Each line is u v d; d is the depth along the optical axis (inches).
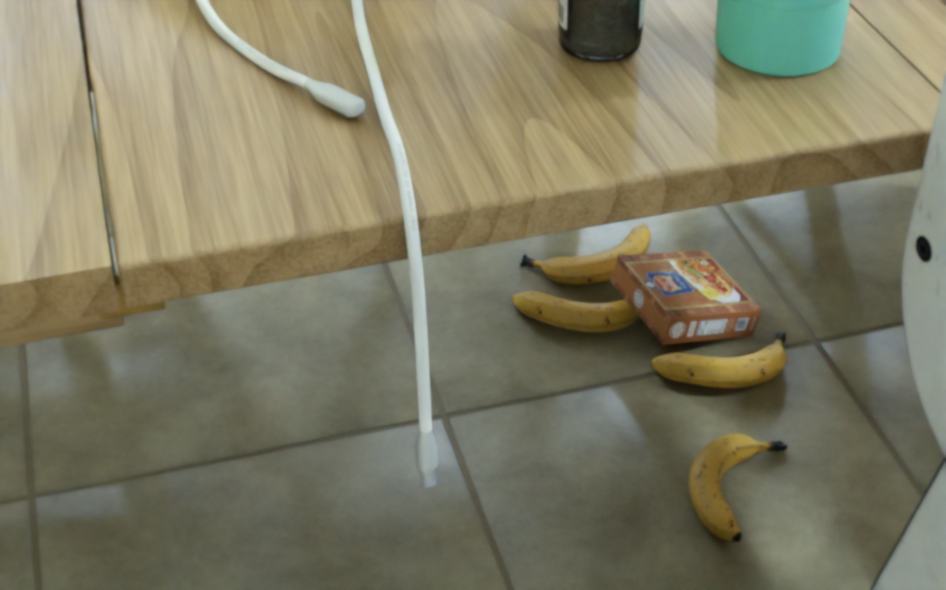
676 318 67.47
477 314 71.70
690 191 27.40
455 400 66.87
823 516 61.01
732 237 76.49
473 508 61.61
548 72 29.92
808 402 66.52
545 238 76.55
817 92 29.24
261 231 25.68
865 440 64.53
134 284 25.24
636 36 30.12
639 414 66.03
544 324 71.06
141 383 67.93
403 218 26.03
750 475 62.95
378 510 61.56
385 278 74.01
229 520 61.15
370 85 29.57
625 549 59.73
